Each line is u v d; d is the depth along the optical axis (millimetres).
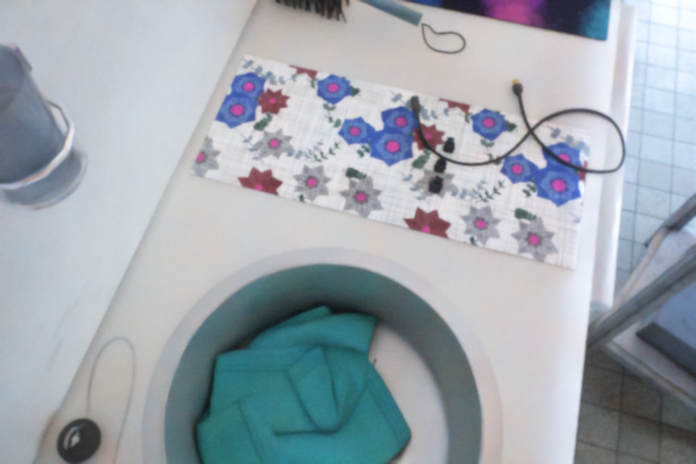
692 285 1467
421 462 820
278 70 927
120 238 743
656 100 2037
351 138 870
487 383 713
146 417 694
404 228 807
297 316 896
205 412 836
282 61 938
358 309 894
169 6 719
